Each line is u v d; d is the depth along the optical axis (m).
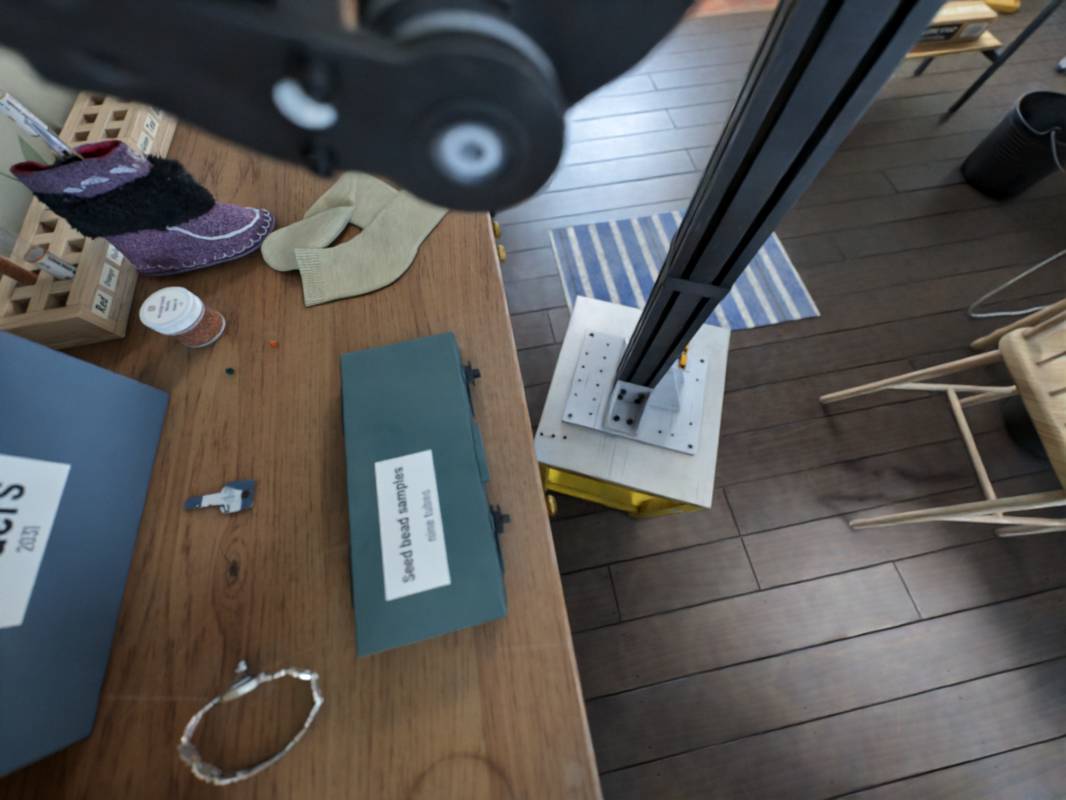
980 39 1.487
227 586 0.239
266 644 0.227
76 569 0.215
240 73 0.075
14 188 0.328
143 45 0.068
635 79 1.750
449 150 0.101
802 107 0.198
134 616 0.233
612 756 0.829
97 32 0.065
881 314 1.260
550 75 0.087
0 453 0.191
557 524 1.012
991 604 0.939
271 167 0.383
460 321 0.313
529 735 0.211
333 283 0.325
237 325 0.312
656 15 0.080
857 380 1.170
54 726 0.196
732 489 1.046
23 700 0.186
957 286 1.303
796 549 0.987
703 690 0.874
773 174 0.233
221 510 0.254
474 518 0.231
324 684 0.220
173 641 0.228
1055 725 0.848
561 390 0.646
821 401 1.140
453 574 0.220
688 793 0.806
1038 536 0.997
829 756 0.829
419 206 0.358
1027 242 1.376
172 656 0.225
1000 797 0.802
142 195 0.276
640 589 0.953
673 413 0.619
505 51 0.077
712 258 0.306
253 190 0.371
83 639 0.213
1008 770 0.819
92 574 0.222
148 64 0.071
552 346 1.218
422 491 0.237
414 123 0.091
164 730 0.212
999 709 0.859
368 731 0.211
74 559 0.215
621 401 0.620
